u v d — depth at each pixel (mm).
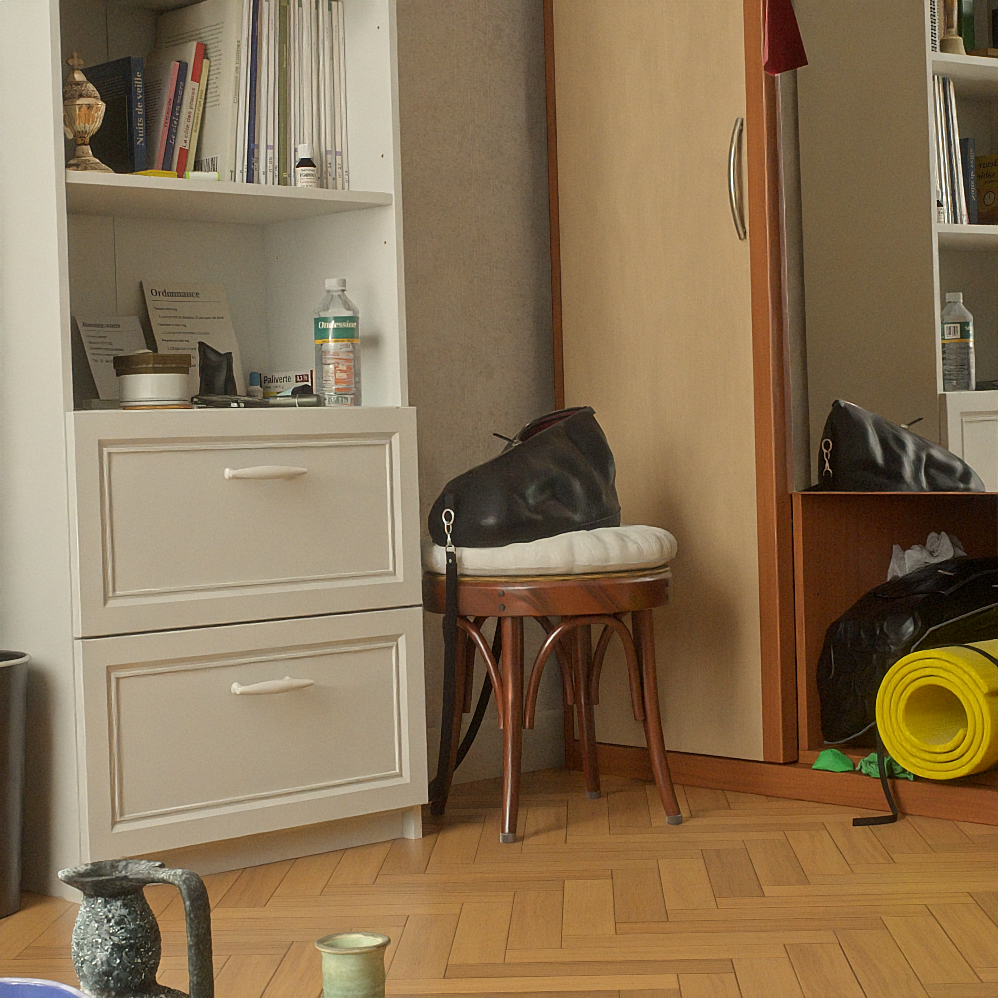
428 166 3679
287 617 3040
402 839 3201
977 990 2247
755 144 3443
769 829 3192
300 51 3191
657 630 3647
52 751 2847
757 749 3494
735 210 3451
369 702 3124
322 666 3065
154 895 2852
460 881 2883
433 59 3686
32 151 2822
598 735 3761
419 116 3665
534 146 3848
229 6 3128
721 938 2513
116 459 2833
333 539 3079
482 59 3763
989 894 2705
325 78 3217
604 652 3444
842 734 3426
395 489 3153
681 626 3606
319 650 3061
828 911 2637
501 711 3189
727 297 3502
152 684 2871
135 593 2849
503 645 3173
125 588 2843
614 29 3664
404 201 3642
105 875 1601
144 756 2863
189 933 1518
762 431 3456
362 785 3111
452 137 3716
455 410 3720
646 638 3252
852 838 3103
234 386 3195
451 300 3714
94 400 3045
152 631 2887
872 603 3448
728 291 3500
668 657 3631
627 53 3644
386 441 3141
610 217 3689
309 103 3196
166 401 2934
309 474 3050
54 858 2854
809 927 2555
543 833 3215
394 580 3148
